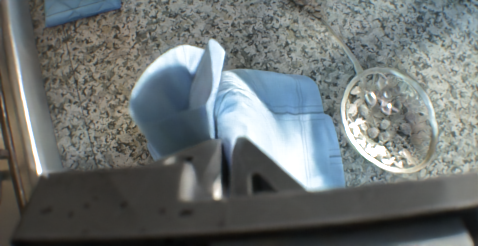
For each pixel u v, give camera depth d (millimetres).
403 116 357
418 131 356
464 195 60
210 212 64
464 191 61
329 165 350
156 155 353
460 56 370
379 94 361
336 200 63
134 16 385
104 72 374
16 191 305
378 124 358
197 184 77
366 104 362
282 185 101
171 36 380
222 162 115
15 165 311
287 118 346
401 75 354
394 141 353
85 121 365
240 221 62
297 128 349
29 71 355
